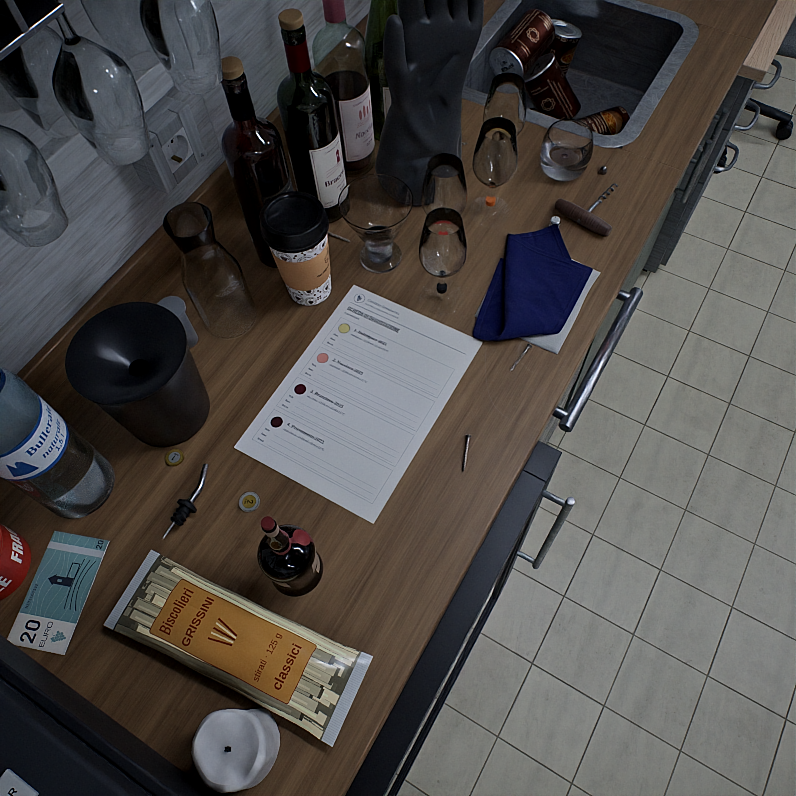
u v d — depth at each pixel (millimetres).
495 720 1544
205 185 1016
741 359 1969
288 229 853
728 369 1955
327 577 792
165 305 890
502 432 872
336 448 869
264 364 934
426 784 1489
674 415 1892
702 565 1693
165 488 852
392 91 897
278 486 848
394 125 955
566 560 1711
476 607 817
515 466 849
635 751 1505
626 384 1943
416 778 1495
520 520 867
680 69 1193
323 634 762
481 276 992
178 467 865
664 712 1540
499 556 846
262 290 994
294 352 941
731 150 2368
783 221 2208
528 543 1735
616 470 1820
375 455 862
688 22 1251
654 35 1295
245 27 960
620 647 1609
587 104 1390
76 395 921
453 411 889
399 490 840
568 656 1603
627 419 1891
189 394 817
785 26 1520
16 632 774
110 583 798
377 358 931
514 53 1239
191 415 847
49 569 807
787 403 1897
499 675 1589
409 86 896
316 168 951
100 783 567
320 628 765
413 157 985
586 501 1782
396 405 895
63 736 601
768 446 1838
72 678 749
